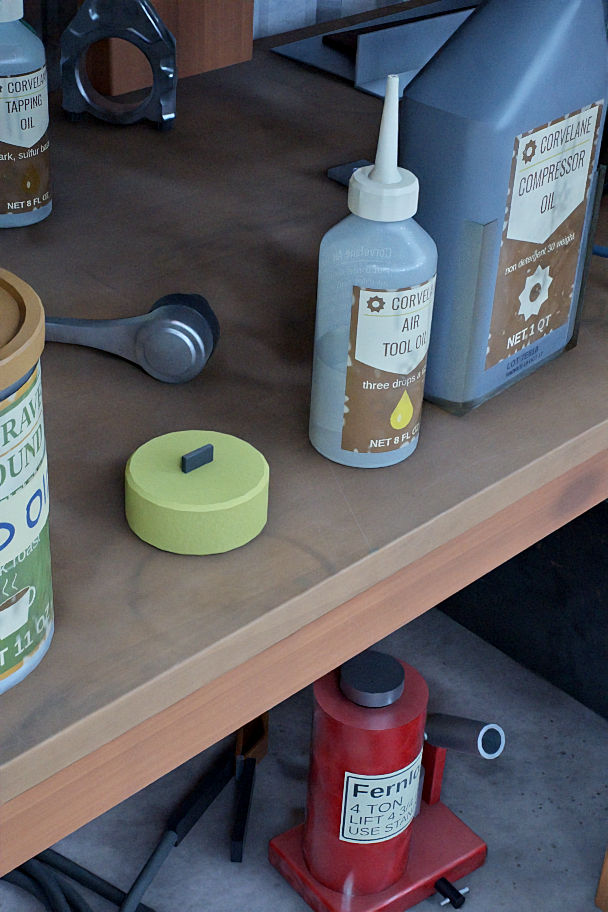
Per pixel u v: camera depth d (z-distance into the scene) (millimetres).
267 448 709
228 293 839
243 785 1074
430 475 696
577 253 761
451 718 1015
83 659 578
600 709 1176
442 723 1016
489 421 739
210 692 604
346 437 688
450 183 684
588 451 745
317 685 944
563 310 774
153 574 624
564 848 1067
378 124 1069
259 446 710
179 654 583
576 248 758
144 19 991
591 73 702
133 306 821
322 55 1183
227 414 732
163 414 729
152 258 871
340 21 1265
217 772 1083
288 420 730
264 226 916
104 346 750
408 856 1016
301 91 1118
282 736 1147
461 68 677
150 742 589
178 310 738
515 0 683
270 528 655
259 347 790
